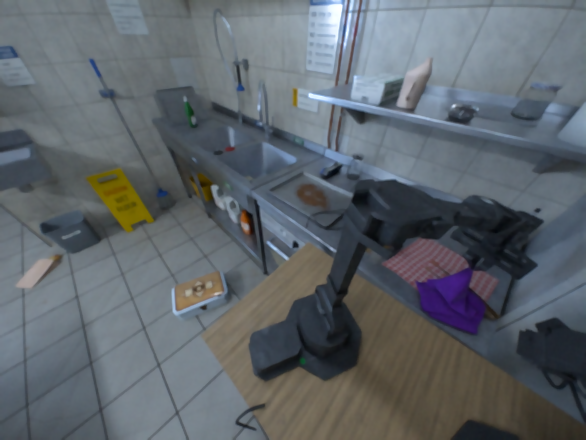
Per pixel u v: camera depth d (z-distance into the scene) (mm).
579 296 497
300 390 471
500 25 665
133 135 1943
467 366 509
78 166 1799
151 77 1827
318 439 416
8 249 1937
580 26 561
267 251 1371
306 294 639
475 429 423
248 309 603
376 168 1176
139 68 1748
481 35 703
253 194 1095
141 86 1812
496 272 737
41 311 1522
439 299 644
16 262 1832
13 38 1287
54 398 1168
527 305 585
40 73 1430
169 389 1199
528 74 671
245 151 1536
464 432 420
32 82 1422
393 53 897
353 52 988
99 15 1476
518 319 621
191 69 1991
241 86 1624
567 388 607
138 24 1621
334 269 370
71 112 1617
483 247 478
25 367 1273
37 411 1126
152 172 2207
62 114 1592
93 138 1773
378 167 1176
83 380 1229
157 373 1253
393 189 281
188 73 1990
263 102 1640
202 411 1132
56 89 1512
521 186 803
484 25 689
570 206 731
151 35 1700
